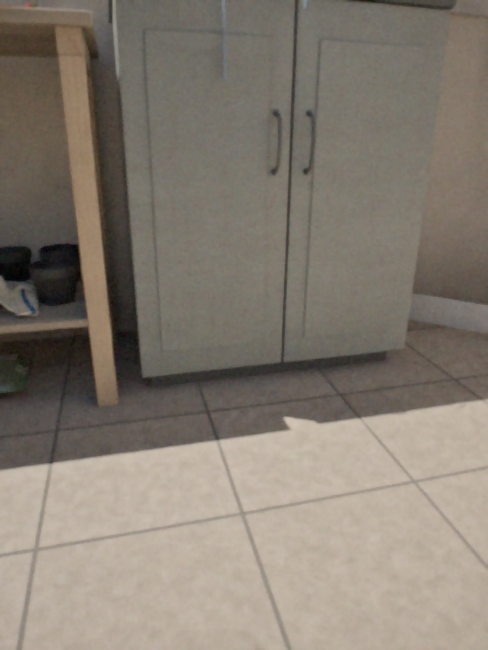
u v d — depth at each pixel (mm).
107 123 1316
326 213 1106
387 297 1231
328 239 1131
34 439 1003
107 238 1428
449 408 1135
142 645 601
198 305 1109
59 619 631
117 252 1450
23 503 830
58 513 810
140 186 987
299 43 963
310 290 1168
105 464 932
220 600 663
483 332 1513
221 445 994
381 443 1005
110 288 1315
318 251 1136
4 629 616
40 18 816
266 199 1059
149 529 781
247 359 1198
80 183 937
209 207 1034
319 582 691
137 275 1052
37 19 815
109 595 667
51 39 966
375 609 651
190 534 772
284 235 1104
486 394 1197
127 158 961
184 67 923
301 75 986
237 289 1119
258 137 1006
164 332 1112
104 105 1298
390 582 692
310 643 606
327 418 1092
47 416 1085
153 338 1115
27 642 601
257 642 607
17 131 1268
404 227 1170
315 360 1310
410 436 1029
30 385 1214
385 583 690
